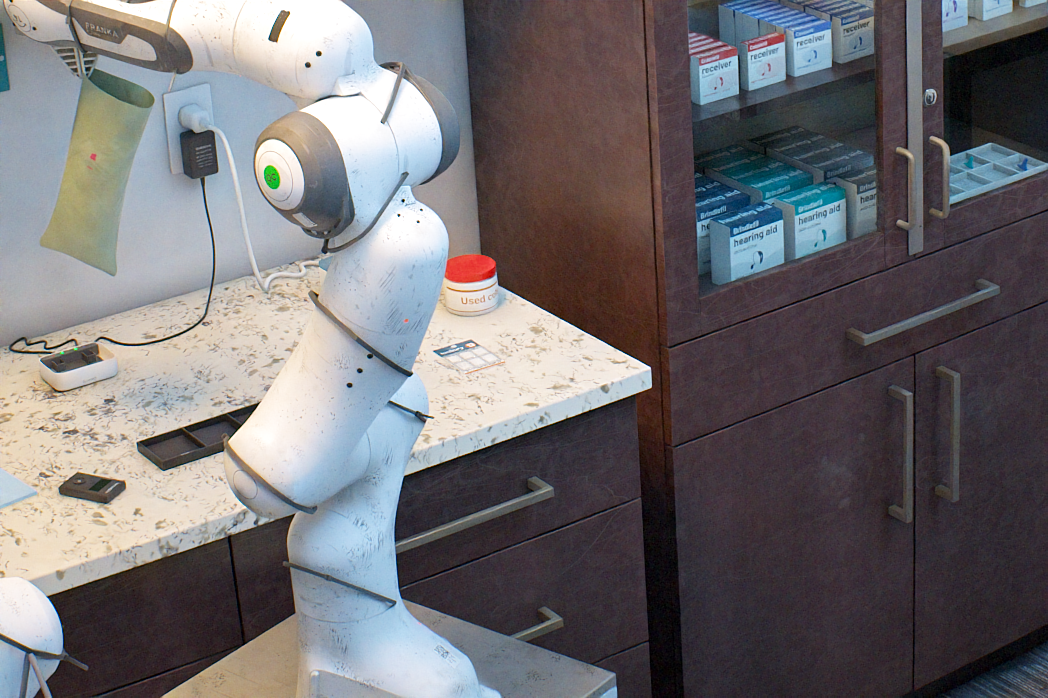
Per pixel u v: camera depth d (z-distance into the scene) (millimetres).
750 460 3486
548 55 3428
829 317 3516
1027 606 3933
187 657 2832
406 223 2365
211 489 2858
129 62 2488
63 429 3014
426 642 2581
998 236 3690
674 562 3454
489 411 3033
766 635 3586
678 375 3370
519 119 3526
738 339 3421
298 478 2423
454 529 2977
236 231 3444
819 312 3502
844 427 3584
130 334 3281
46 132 3236
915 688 3815
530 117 3501
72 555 2711
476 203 3680
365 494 2542
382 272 2357
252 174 3440
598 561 3181
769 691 3618
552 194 3498
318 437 2430
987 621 3881
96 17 2469
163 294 3394
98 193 2837
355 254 2367
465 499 3029
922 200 3570
